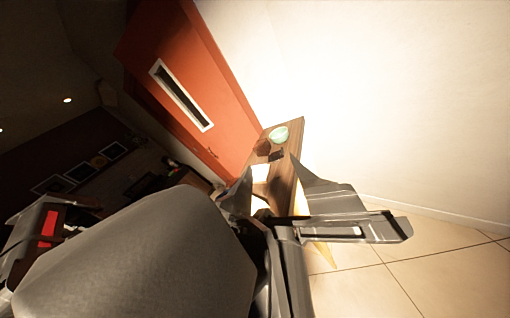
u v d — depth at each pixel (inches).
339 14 15.38
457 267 23.13
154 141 87.34
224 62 27.33
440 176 22.29
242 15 20.64
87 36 37.24
